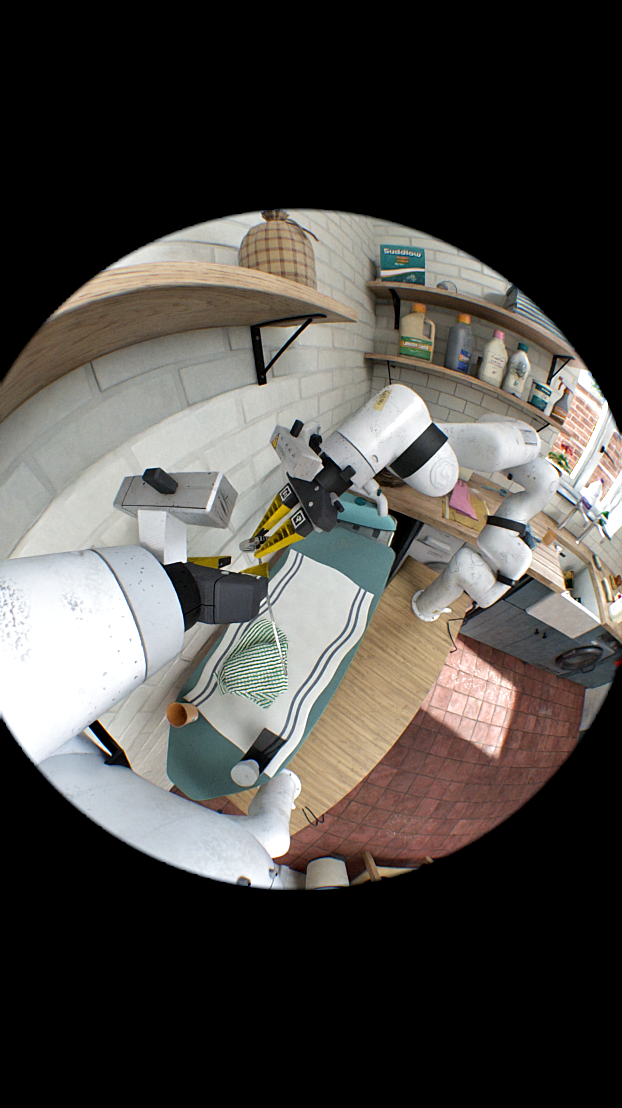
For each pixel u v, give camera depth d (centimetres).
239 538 50.2
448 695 92.8
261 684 38.0
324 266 20.4
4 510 6.6
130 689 5.6
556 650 55.8
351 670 54.2
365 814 51.0
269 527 30.4
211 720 35.3
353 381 68.0
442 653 53.0
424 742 77.0
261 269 9.6
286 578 58.6
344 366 56.6
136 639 5.9
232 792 23.9
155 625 7.1
